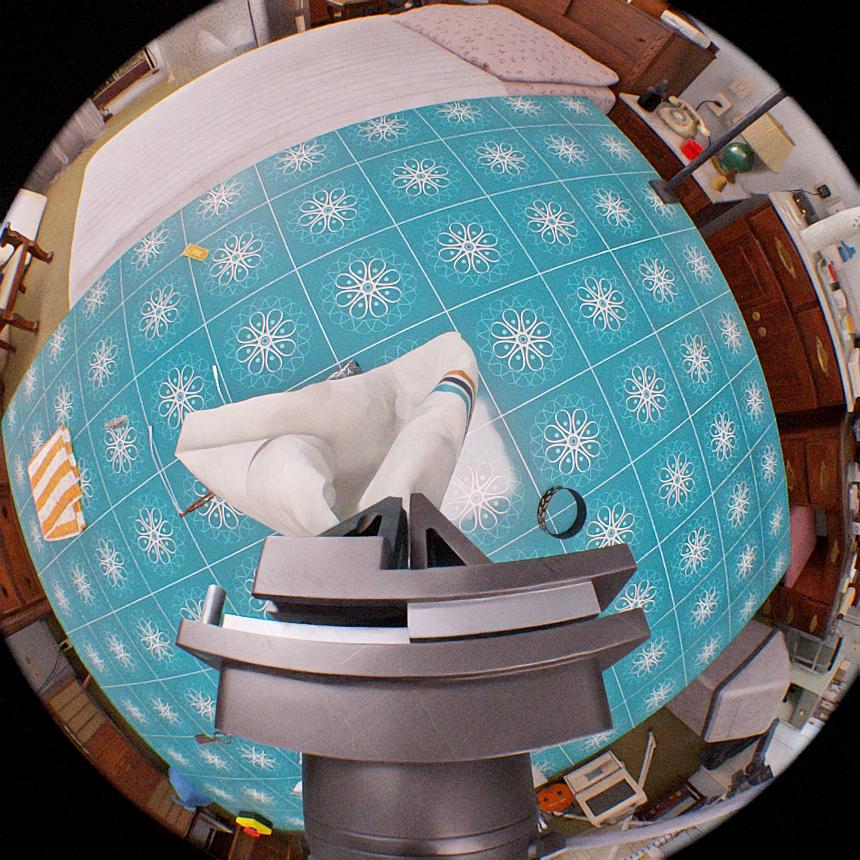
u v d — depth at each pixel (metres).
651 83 0.606
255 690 0.051
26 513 0.326
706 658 0.495
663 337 0.489
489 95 0.657
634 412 0.476
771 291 0.688
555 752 0.448
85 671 0.845
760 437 0.519
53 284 0.917
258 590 0.066
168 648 0.377
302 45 0.588
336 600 0.067
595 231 0.482
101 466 0.376
